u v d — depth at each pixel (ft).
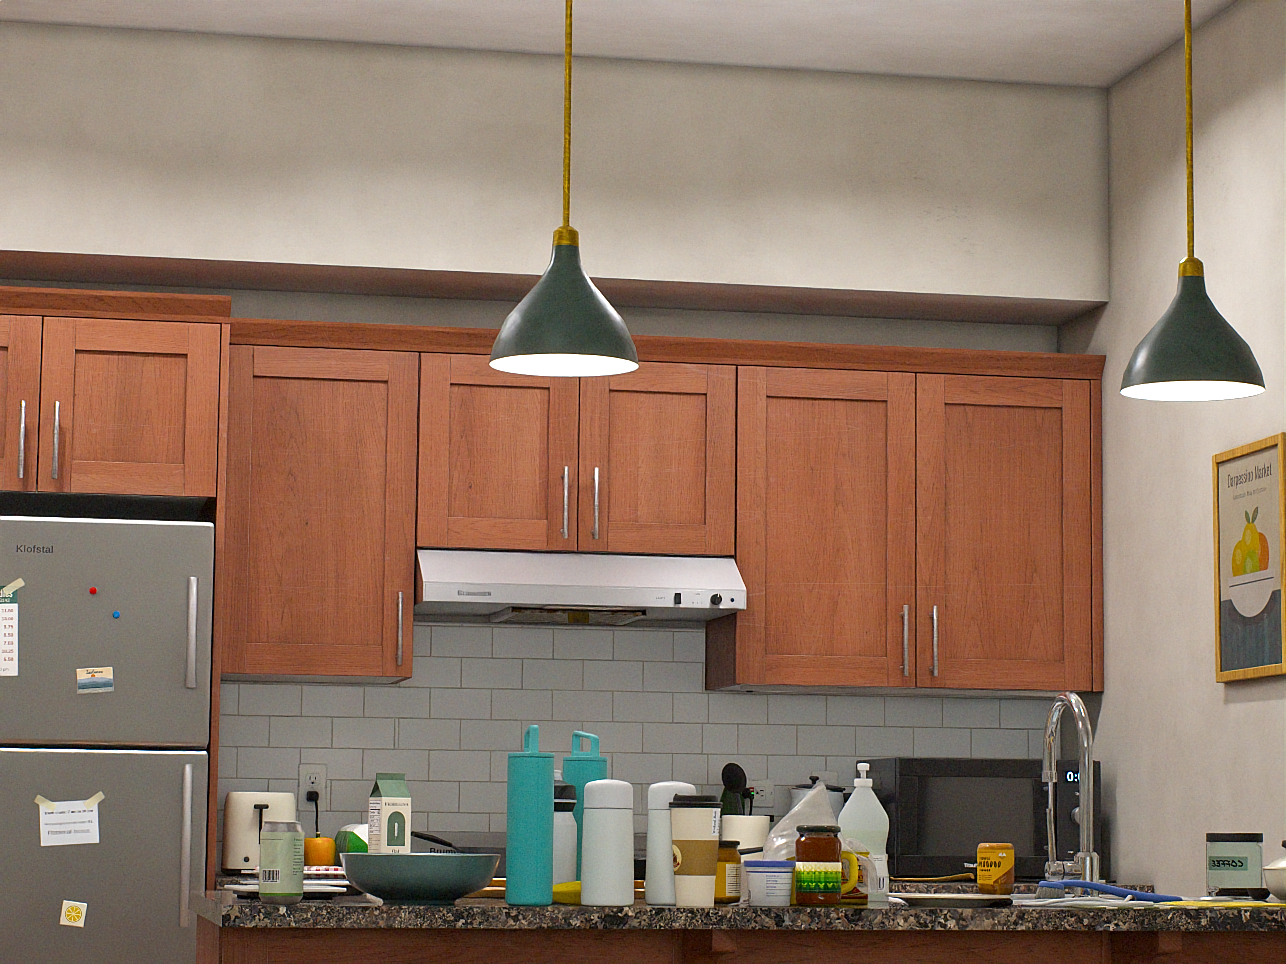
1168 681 22.561
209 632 21.128
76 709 20.879
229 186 22.799
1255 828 20.866
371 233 22.974
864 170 23.817
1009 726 24.804
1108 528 23.938
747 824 23.445
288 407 22.898
